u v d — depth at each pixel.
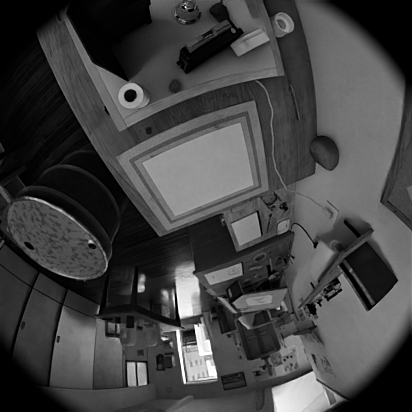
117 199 0.877
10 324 0.847
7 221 0.393
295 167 0.527
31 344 0.980
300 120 0.413
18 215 0.422
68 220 0.506
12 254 1.425
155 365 3.187
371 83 0.164
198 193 0.512
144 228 1.700
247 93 0.350
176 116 0.366
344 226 0.493
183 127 0.377
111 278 2.259
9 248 1.397
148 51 0.199
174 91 0.249
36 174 1.019
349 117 0.294
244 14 0.162
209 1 0.140
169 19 0.161
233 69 0.247
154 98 0.264
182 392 2.421
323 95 0.345
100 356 2.087
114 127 0.347
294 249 1.126
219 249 1.142
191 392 2.391
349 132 0.321
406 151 0.151
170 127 0.381
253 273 1.234
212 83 0.263
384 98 0.153
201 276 1.086
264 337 1.925
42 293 1.724
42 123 0.787
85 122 0.315
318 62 0.276
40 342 1.154
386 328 0.229
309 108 0.387
